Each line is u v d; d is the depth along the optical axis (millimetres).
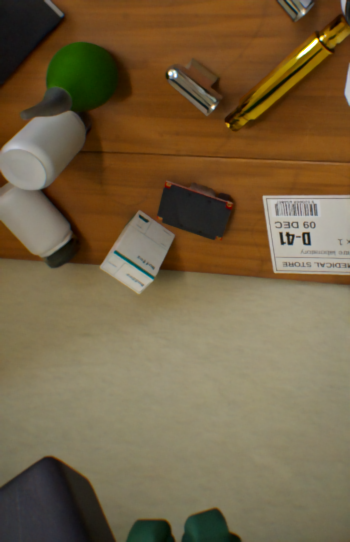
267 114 588
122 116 620
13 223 657
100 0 558
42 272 757
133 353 637
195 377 606
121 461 537
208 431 555
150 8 552
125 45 577
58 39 587
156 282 727
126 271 631
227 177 636
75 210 700
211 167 633
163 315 680
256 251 683
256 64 562
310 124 585
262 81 550
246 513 493
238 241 680
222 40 556
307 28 535
